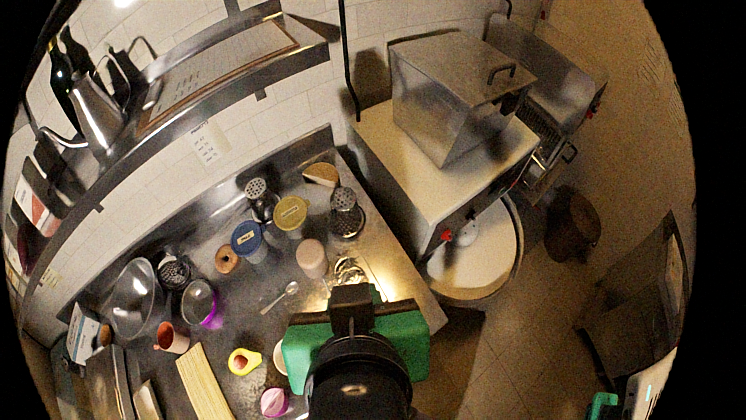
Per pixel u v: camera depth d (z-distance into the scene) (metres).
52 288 0.425
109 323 0.586
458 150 0.610
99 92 0.246
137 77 0.374
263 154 0.768
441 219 0.589
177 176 0.625
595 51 0.740
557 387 0.984
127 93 0.378
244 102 0.606
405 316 0.167
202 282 0.621
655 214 0.620
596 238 1.036
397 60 0.590
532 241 1.525
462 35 0.636
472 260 0.874
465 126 0.504
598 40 0.676
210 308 0.573
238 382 0.517
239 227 0.658
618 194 0.940
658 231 0.567
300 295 0.629
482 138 0.649
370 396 0.098
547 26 0.689
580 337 1.098
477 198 0.657
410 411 0.104
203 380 0.509
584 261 1.365
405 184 0.632
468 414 1.049
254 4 0.434
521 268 1.440
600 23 0.592
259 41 0.370
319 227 0.729
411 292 0.608
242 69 0.319
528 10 0.837
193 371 0.521
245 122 0.651
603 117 0.891
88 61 0.251
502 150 0.672
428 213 0.583
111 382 0.413
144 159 0.292
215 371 0.530
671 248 0.393
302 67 0.353
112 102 0.282
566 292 1.286
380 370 0.120
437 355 1.253
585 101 0.516
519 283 1.390
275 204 0.731
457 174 0.636
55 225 0.220
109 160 0.267
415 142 0.701
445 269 0.869
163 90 0.342
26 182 0.149
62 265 0.445
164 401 0.471
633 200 0.814
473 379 1.149
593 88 0.462
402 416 0.086
